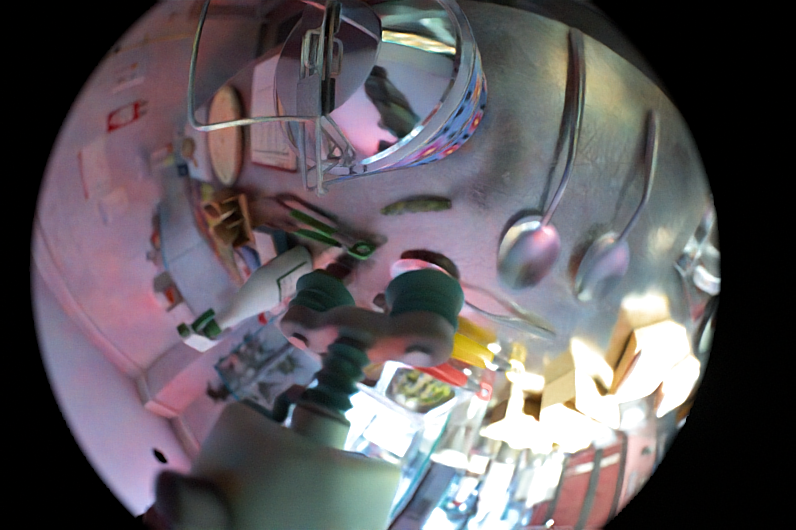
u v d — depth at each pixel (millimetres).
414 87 54
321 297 80
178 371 1226
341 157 93
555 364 179
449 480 1164
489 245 177
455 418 399
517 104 94
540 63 56
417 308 61
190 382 1349
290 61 59
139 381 856
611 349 113
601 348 124
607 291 100
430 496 1026
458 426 412
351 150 86
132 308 877
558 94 65
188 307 568
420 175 181
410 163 106
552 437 159
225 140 319
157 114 525
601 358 126
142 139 527
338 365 54
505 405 253
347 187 237
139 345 952
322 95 65
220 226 450
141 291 971
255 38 718
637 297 77
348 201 248
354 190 234
